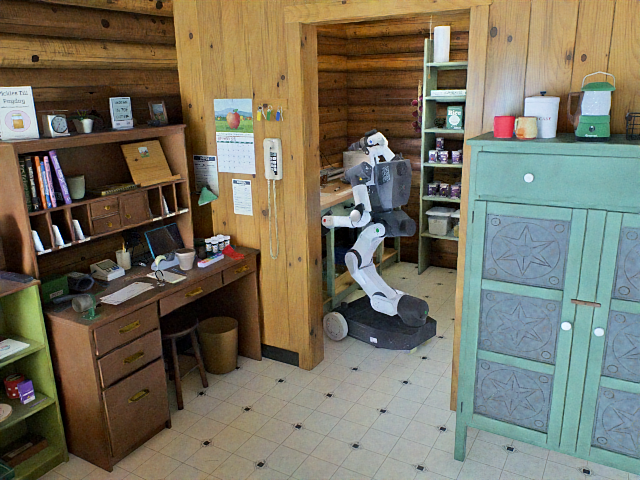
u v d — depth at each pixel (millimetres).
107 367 2411
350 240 5562
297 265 3210
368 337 3607
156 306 2647
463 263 2688
